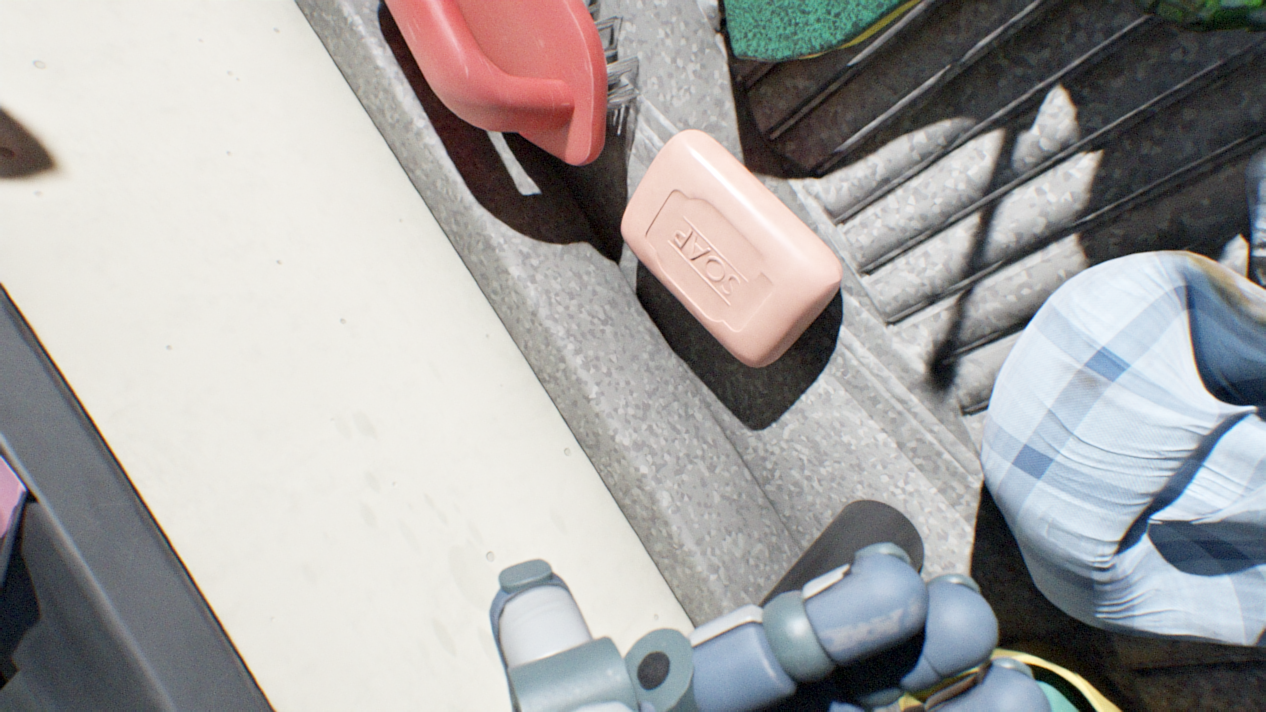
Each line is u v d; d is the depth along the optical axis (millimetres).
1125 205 293
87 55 351
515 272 394
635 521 405
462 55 335
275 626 309
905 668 152
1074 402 272
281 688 302
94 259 322
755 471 429
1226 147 271
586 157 375
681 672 150
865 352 368
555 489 395
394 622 332
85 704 328
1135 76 277
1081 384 271
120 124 347
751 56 320
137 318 322
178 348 326
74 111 340
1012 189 312
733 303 365
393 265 393
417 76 403
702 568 390
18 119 327
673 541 394
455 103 346
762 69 352
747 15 316
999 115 305
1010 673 156
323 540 329
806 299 346
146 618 278
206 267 344
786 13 306
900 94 320
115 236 330
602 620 383
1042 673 363
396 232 400
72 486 280
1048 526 286
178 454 312
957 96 309
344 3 397
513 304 401
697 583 394
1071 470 276
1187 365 281
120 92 353
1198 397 276
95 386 306
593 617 381
